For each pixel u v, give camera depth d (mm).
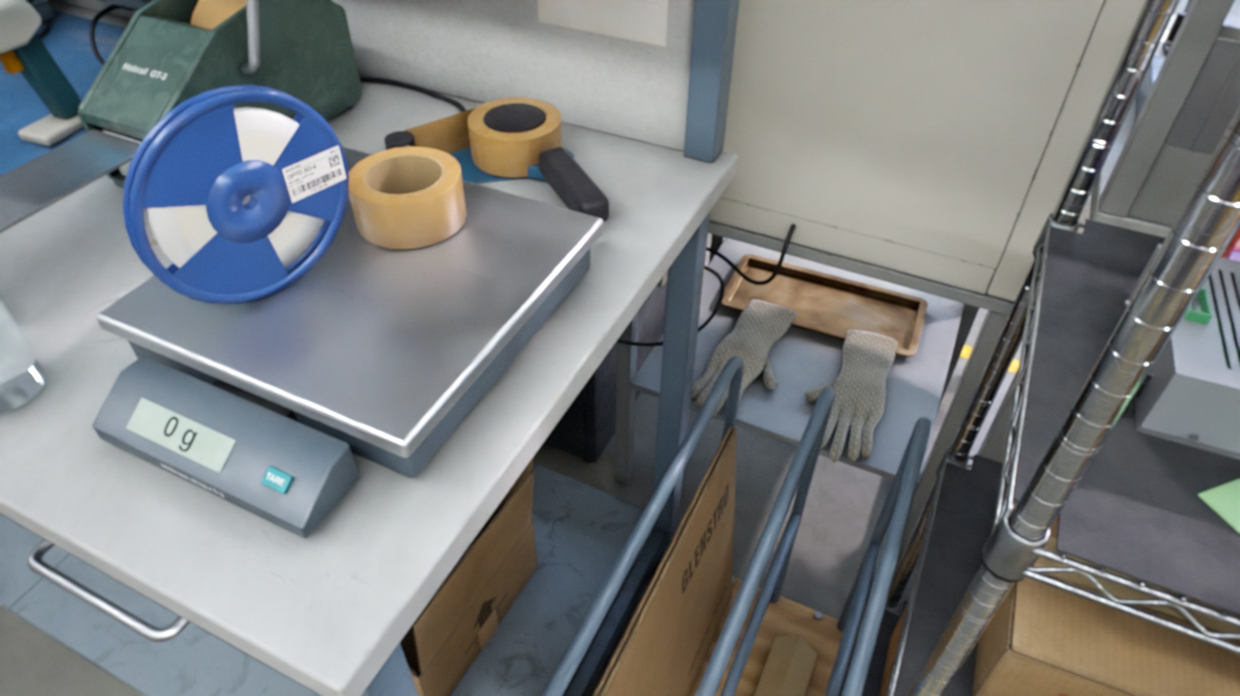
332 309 677
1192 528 556
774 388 1528
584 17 963
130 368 654
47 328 761
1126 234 820
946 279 1109
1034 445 610
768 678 1367
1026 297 899
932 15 914
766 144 1105
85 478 631
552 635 1312
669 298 1126
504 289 699
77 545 589
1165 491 579
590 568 1404
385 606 553
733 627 835
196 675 1255
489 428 674
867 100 1007
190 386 640
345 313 674
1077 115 910
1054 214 836
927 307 1710
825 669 1412
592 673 1286
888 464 1395
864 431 1424
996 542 568
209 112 576
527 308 686
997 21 888
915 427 1100
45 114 1077
